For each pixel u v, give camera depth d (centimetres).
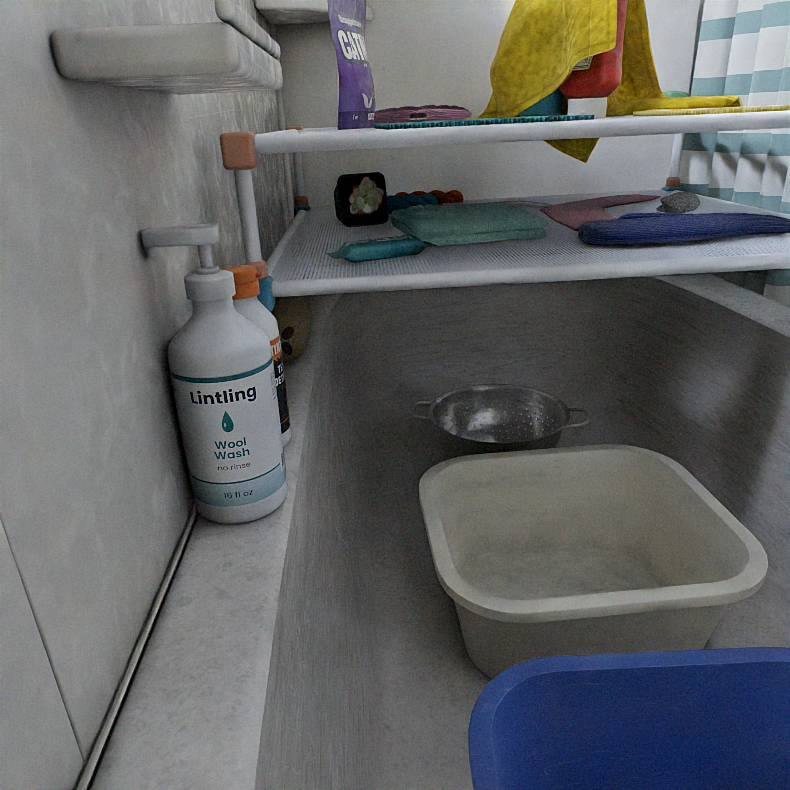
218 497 46.5
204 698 33.4
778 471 83.0
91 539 31.9
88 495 31.9
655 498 88.0
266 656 36.4
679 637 68.5
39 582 26.9
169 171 48.8
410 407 127.8
